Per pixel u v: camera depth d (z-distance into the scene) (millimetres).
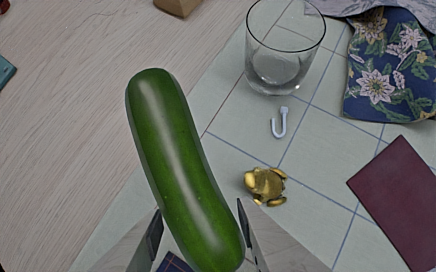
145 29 381
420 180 250
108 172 291
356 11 328
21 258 250
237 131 285
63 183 287
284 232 99
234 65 322
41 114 328
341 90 302
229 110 296
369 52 321
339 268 224
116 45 371
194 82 337
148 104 144
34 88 347
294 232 240
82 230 264
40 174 292
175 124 145
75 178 289
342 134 279
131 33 380
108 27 388
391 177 253
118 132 312
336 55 324
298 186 258
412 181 250
